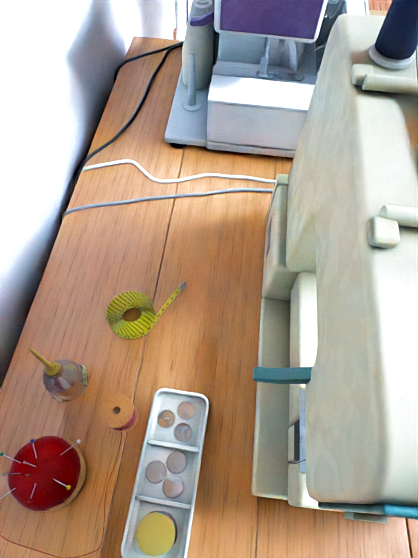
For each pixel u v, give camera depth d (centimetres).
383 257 18.8
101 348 46.0
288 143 58.3
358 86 25.1
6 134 42.1
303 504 31.0
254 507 38.6
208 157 61.4
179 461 39.7
